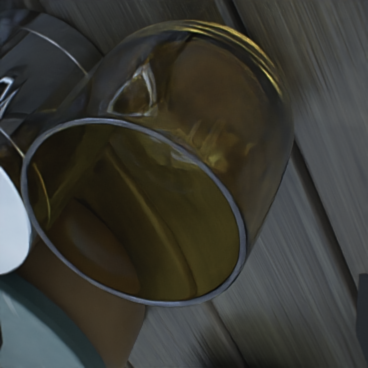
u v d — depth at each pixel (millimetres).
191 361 404
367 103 263
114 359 341
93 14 281
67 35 281
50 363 309
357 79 258
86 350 309
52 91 262
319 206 311
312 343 359
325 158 285
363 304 101
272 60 266
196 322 380
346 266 330
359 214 296
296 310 347
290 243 321
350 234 305
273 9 252
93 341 322
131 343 367
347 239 307
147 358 418
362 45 249
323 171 289
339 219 302
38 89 257
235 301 358
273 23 256
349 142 276
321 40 253
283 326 358
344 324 342
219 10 261
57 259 323
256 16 257
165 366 417
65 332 301
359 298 104
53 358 306
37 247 320
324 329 349
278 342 367
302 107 274
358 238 305
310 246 318
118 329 344
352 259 313
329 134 277
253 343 375
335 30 249
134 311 362
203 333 384
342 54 254
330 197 296
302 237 316
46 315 297
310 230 312
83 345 308
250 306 357
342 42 251
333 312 339
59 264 322
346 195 293
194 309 373
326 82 263
